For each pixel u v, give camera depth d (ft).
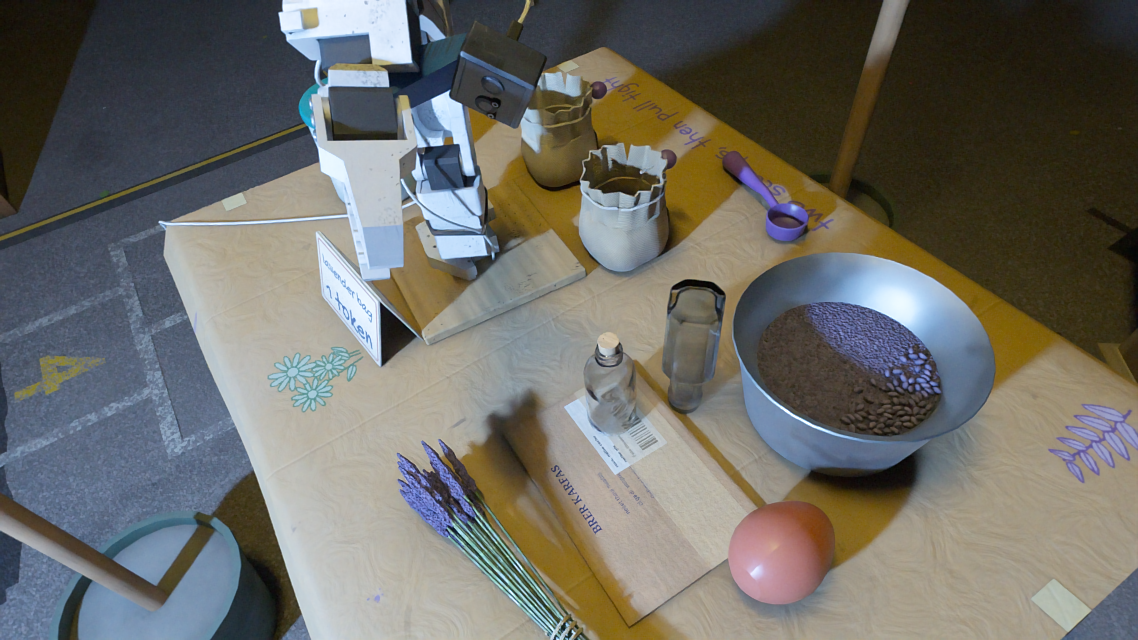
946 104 6.521
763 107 6.749
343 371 1.952
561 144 2.264
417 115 1.728
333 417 1.849
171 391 4.998
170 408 4.887
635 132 2.603
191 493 4.429
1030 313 4.826
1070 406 1.693
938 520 1.532
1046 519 1.516
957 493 1.570
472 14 8.594
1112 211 5.412
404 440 1.783
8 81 8.345
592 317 2.009
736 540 1.393
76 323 5.539
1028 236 5.312
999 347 1.823
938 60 7.024
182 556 3.477
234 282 2.234
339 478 1.725
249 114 7.446
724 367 1.852
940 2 7.790
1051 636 1.366
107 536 4.280
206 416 4.823
